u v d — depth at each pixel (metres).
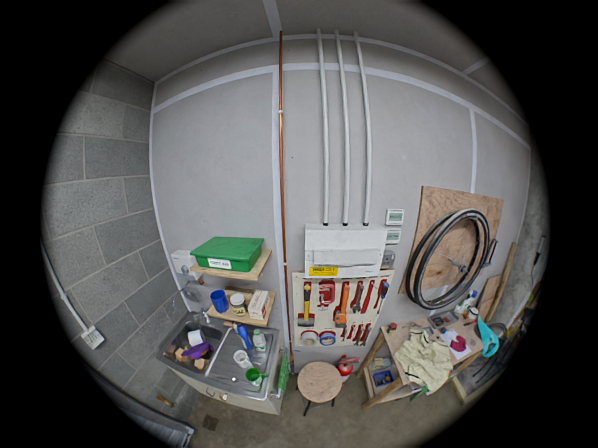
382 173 0.589
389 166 0.576
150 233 0.718
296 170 0.624
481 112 0.373
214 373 0.539
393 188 0.601
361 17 0.264
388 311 0.801
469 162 0.493
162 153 0.643
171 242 0.802
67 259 0.195
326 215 0.627
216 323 0.903
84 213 0.292
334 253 0.583
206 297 0.902
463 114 0.418
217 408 0.672
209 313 0.609
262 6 0.235
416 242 0.642
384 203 0.625
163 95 0.535
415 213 0.619
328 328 0.848
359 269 0.620
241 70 0.497
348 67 0.458
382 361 0.878
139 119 0.506
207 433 0.413
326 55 0.447
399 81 0.443
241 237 0.735
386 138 0.542
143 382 0.356
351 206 0.644
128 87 0.346
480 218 0.459
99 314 0.293
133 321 0.482
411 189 0.591
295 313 0.826
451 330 0.605
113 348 0.294
